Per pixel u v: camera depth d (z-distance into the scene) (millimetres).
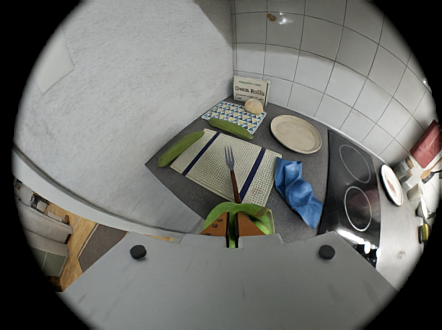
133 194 348
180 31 215
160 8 121
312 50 260
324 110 404
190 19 205
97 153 196
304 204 216
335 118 388
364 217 181
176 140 411
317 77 328
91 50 75
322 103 389
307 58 297
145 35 153
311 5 119
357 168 280
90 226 876
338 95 315
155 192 450
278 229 222
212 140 392
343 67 227
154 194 448
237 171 315
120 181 287
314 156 333
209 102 510
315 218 204
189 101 411
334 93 323
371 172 259
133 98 232
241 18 286
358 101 264
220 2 211
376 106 209
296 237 205
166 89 306
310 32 210
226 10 256
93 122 162
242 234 59
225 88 556
